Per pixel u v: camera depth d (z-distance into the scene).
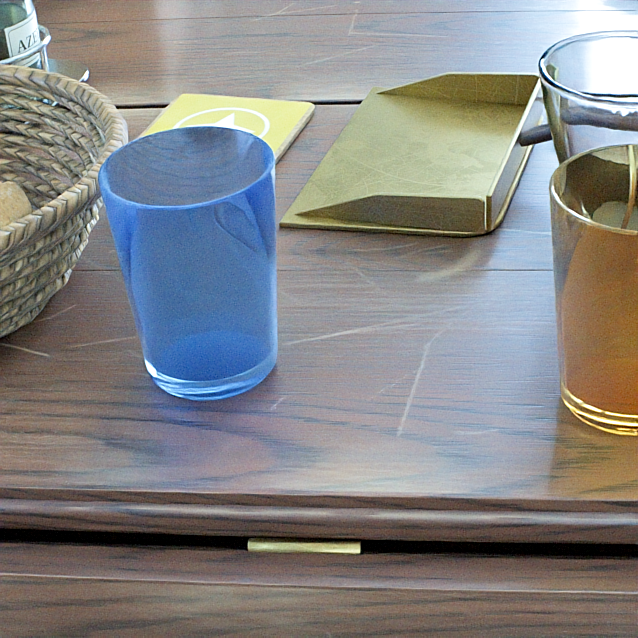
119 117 0.653
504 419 0.562
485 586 0.516
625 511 0.519
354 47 0.894
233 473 0.545
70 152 0.794
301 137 0.788
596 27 0.897
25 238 0.572
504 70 0.848
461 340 0.610
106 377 0.606
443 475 0.535
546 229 0.685
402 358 0.602
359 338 0.617
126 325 0.639
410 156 0.753
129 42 0.930
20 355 0.625
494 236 0.682
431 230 0.685
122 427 0.575
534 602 0.516
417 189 0.721
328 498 0.532
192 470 0.549
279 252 0.684
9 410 0.590
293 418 0.572
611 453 0.539
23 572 0.539
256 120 0.801
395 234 0.690
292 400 0.582
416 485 0.532
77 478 0.549
